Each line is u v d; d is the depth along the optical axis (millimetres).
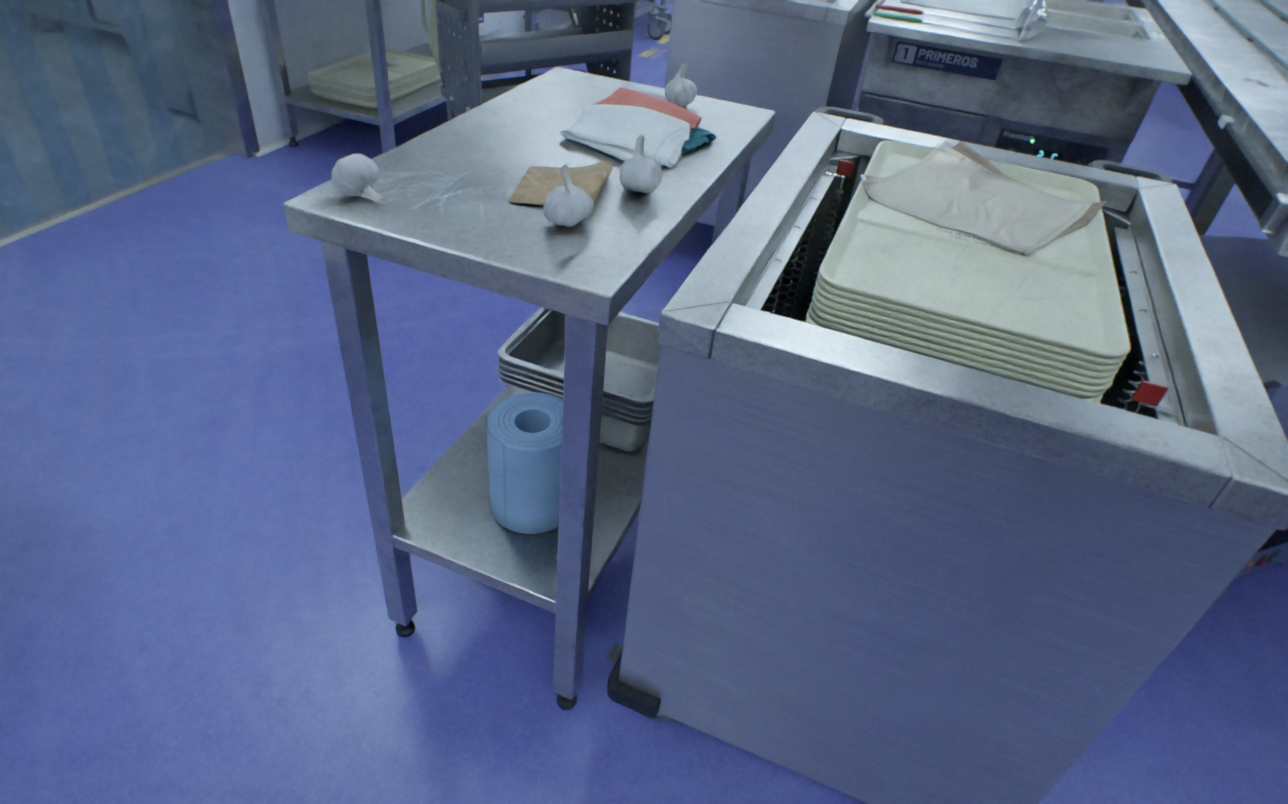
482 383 2147
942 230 1017
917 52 2295
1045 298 899
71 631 1452
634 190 1045
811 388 789
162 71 3417
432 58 3526
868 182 1106
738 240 960
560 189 935
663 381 865
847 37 2314
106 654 1421
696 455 906
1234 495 679
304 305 2389
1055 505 757
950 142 1321
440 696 1406
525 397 1319
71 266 2464
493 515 1356
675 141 1158
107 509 1691
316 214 933
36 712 1327
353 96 3174
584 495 1059
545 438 1240
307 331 2280
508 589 1261
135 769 1265
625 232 953
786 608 988
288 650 1456
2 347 2111
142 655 1425
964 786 1042
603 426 1495
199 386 2044
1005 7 2381
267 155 3275
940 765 1038
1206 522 707
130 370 2075
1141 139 4395
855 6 2247
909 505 826
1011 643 874
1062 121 2248
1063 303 892
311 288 2469
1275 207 1319
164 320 2269
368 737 1336
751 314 822
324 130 3550
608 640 1526
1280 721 1498
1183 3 2706
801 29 2238
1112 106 2181
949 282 912
